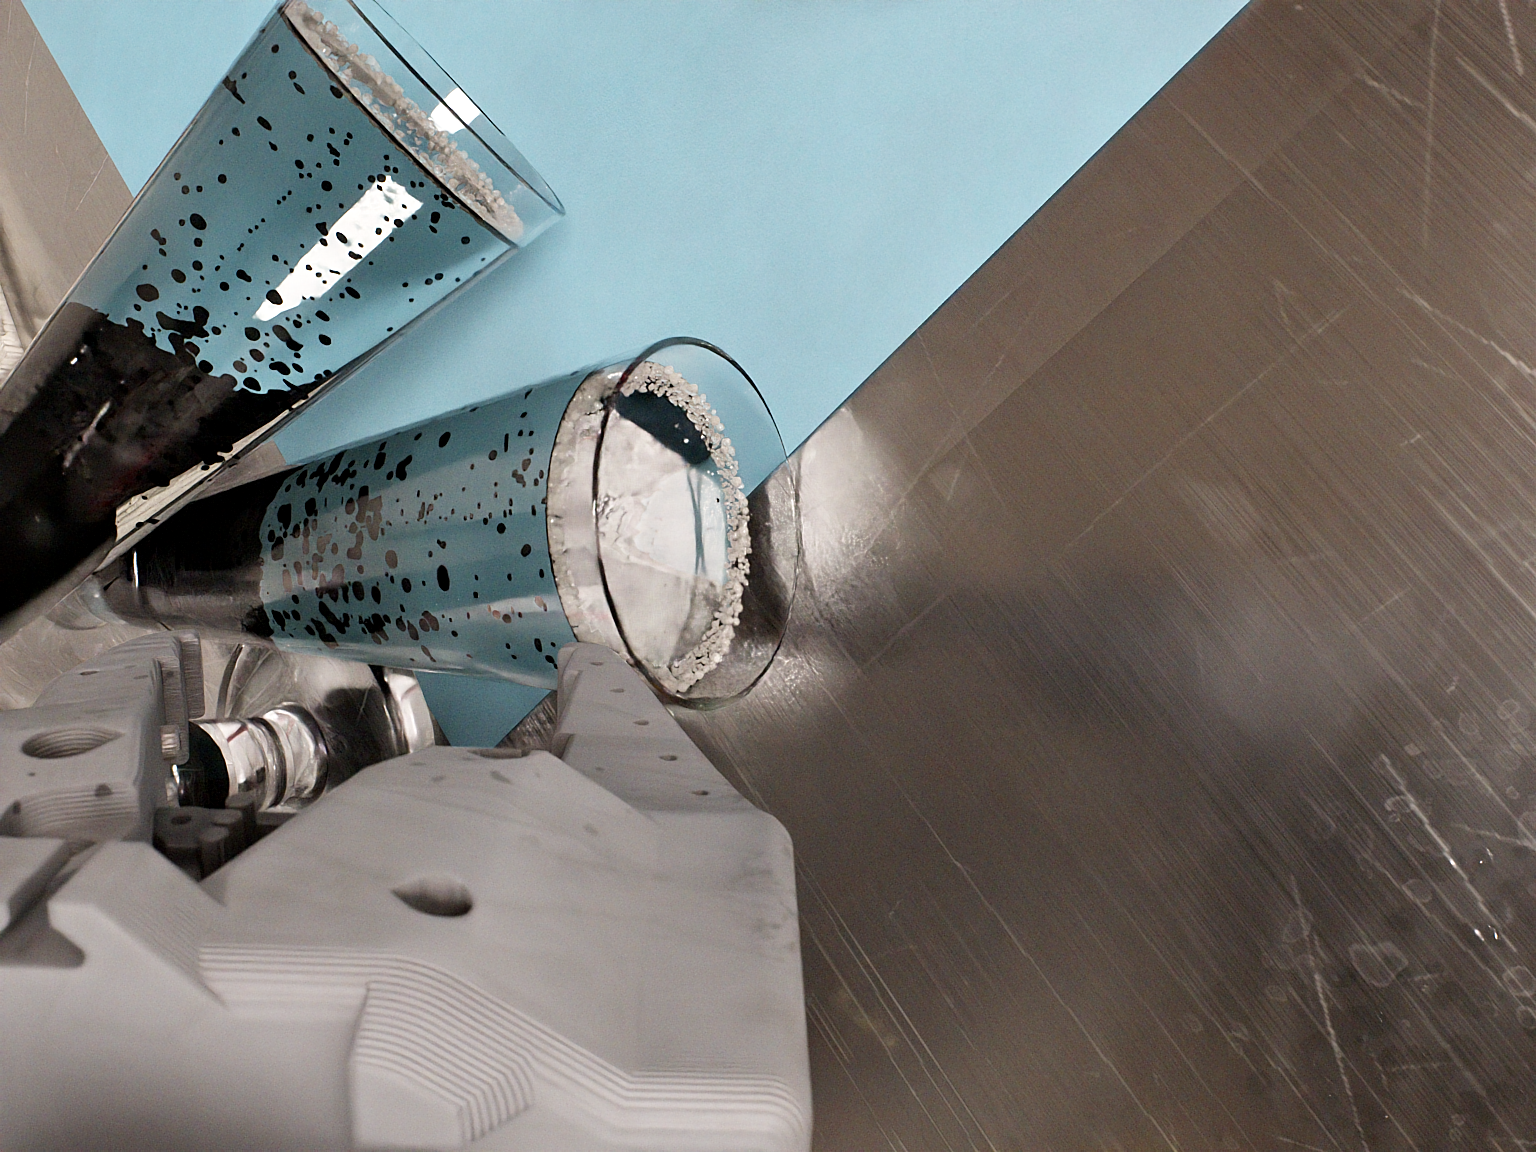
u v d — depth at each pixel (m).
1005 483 0.199
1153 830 0.190
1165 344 0.186
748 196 0.220
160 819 0.091
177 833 0.089
